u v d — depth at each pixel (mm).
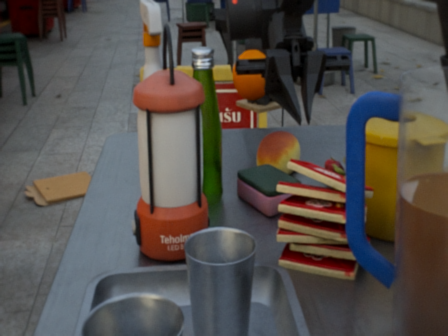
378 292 661
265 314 623
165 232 718
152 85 696
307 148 1128
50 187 3329
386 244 765
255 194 867
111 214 863
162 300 413
